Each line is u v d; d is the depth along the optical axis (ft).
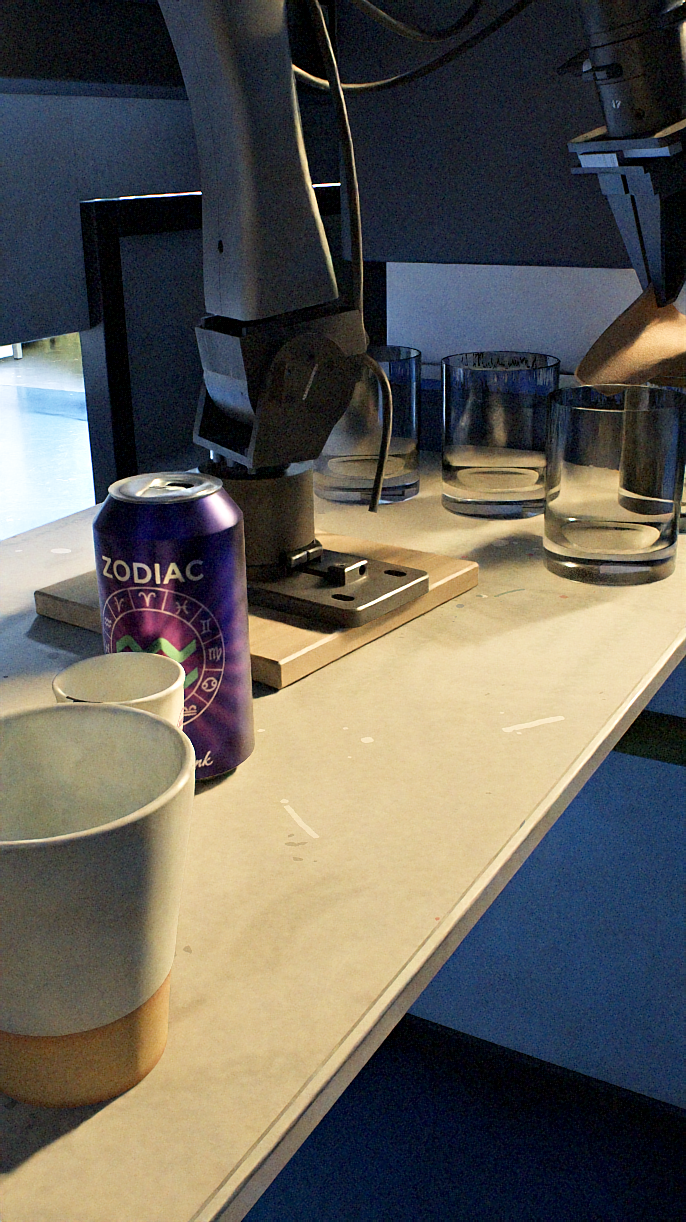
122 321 4.593
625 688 1.894
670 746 3.379
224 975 1.251
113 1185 0.993
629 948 4.250
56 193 4.276
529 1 2.412
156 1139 1.040
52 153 4.228
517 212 3.655
